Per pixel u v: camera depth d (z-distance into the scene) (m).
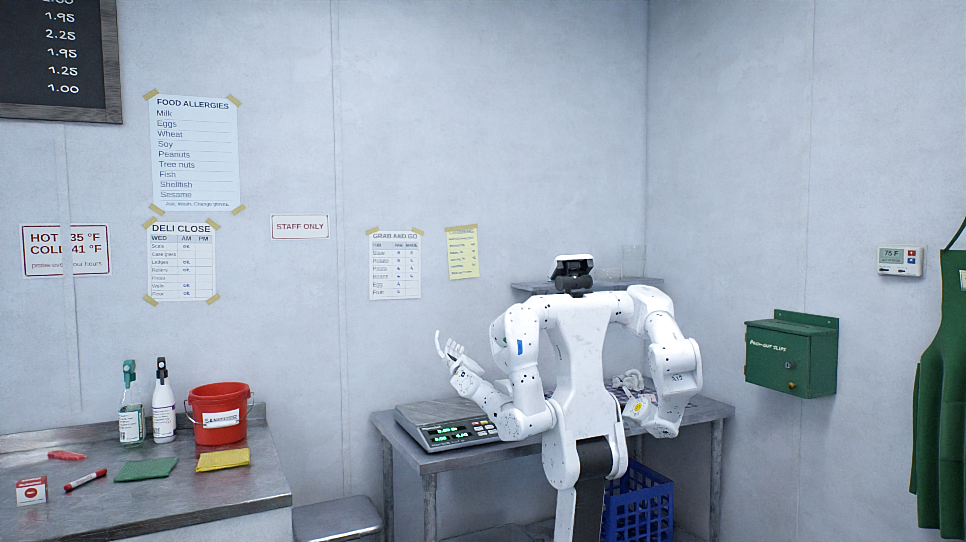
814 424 2.228
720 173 2.580
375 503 2.537
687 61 2.725
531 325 1.728
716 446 2.524
